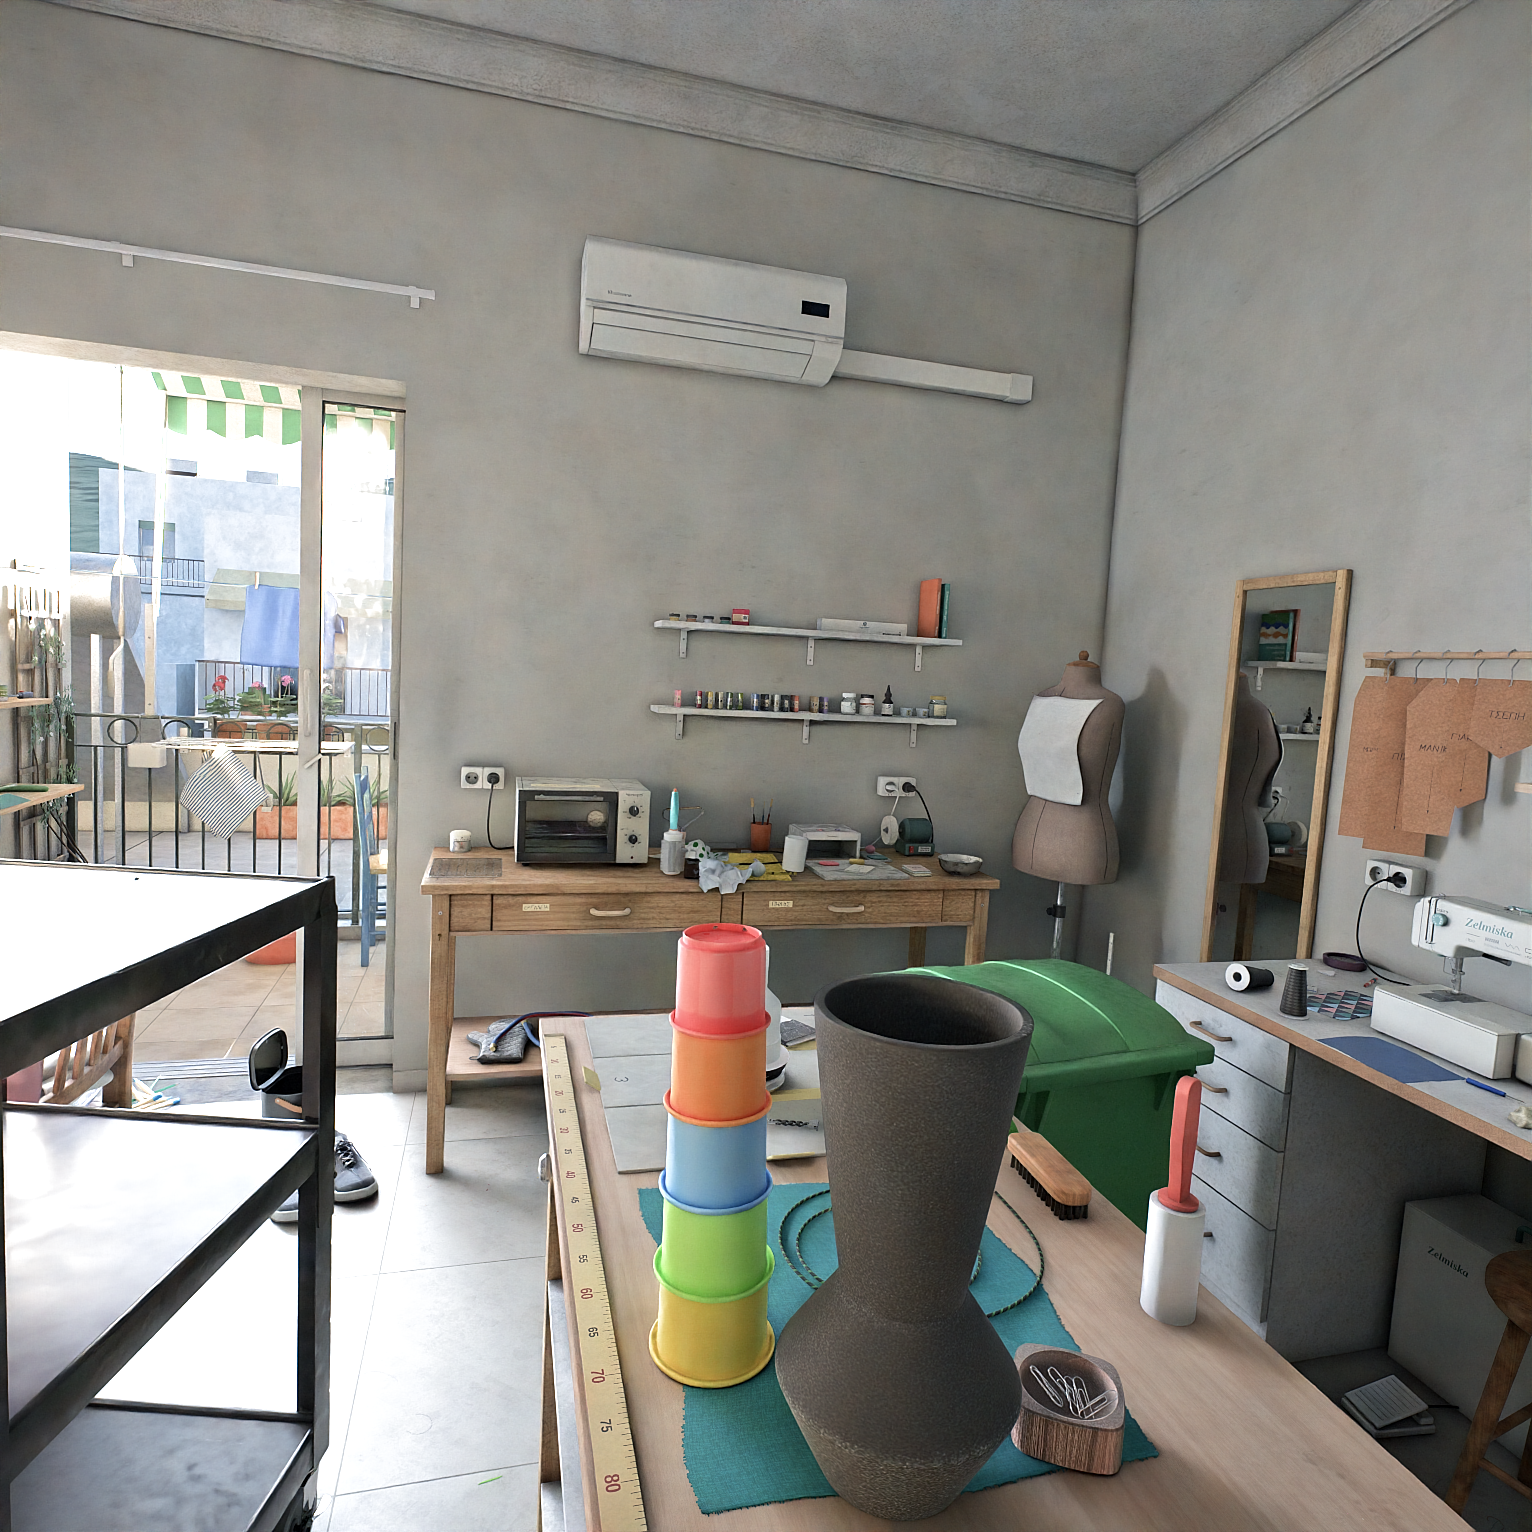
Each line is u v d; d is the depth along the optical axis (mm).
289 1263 2194
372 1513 1570
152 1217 1221
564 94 2885
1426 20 2358
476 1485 1634
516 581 3012
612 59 2848
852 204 3172
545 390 2977
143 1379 1828
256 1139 1427
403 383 2892
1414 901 2342
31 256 2595
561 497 3022
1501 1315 1855
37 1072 1611
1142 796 3343
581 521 3046
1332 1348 2074
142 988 1021
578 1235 918
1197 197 3158
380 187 2800
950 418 3338
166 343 2698
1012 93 2917
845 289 2994
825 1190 1025
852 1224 629
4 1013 875
